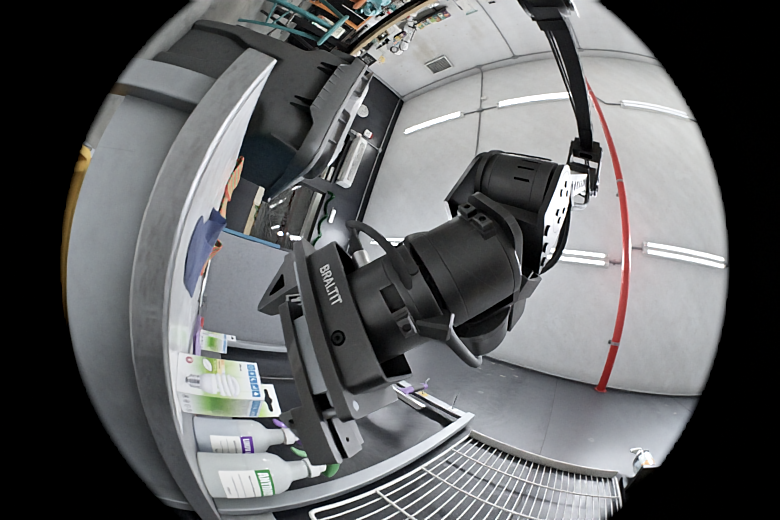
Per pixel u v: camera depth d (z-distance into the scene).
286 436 0.279
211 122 0.088
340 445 0.077
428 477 0.325
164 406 0.070
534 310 1.625
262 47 0.510
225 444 0.183
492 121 2.347
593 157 0.309
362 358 0.088
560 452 0.364
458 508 0.221
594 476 0.186
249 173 1.019
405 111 3.853
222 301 0.678
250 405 0.153
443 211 2.593
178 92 0.067
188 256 0.132
